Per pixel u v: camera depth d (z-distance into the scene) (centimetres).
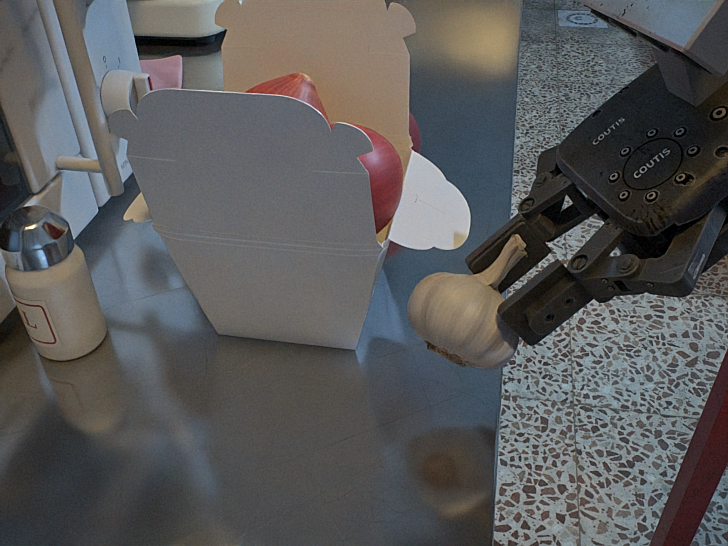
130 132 35.6
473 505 37.5
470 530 36.4
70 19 43.5
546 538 125.1
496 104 74.0
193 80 80.5
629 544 123.8
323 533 36.5
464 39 88.1
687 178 32.0
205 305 46.1
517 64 81.9
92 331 46.3
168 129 34.9
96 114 47.4
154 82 79.3
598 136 37.4
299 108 32.4
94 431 41.9
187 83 79.9
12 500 38.4
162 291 51.8
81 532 36.8
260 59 48.2
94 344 46.8
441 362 45.6
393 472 39.2
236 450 40.6
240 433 41.6
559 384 152.8
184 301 50.8
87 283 45.0
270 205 37.9
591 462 137.1
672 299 173.1
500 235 39.2
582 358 158.5
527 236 39.4
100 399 43.9
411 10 96.7
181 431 41.8
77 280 43.9
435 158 65.7
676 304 171.7
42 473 39.7
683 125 33.6
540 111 252.2
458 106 73.8
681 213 31.9
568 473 135.3
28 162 47.8
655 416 145.4
